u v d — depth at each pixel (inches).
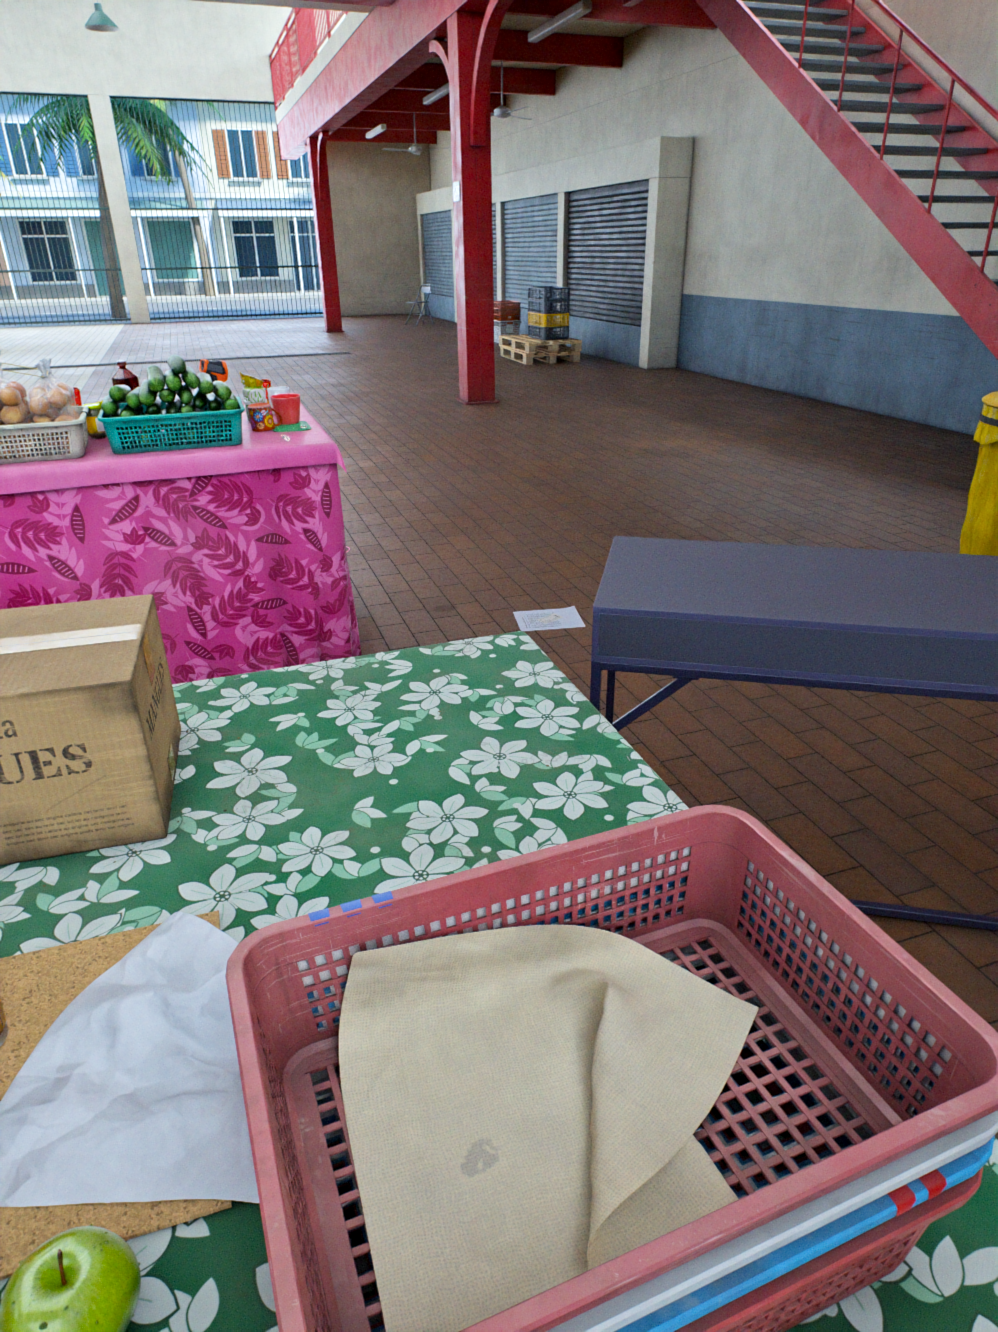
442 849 39.85
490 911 26.62
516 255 589.02
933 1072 22.13
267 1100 19.49
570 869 27.31
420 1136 23.01
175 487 105.52
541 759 46.75
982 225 230.37
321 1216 21.14
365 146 768.02
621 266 452.98
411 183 792.85
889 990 23.17
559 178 499.77
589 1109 23.67
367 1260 23.55
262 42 711.73
